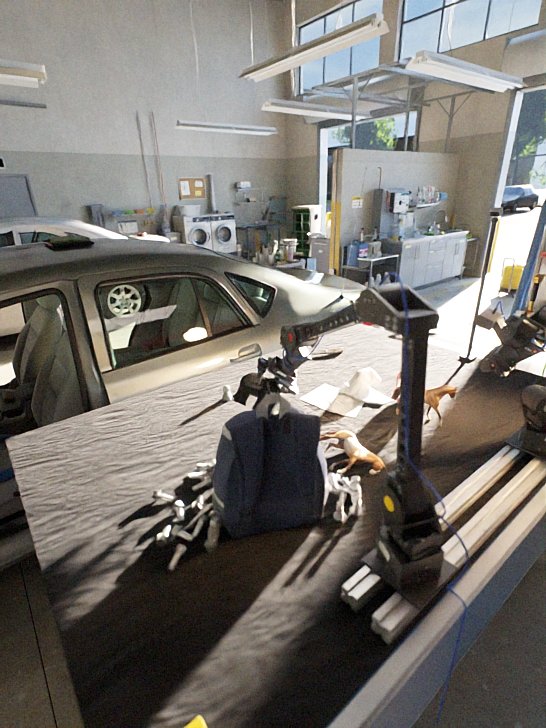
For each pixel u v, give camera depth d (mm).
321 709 637
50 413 2011
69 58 7374
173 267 1955
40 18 6965
